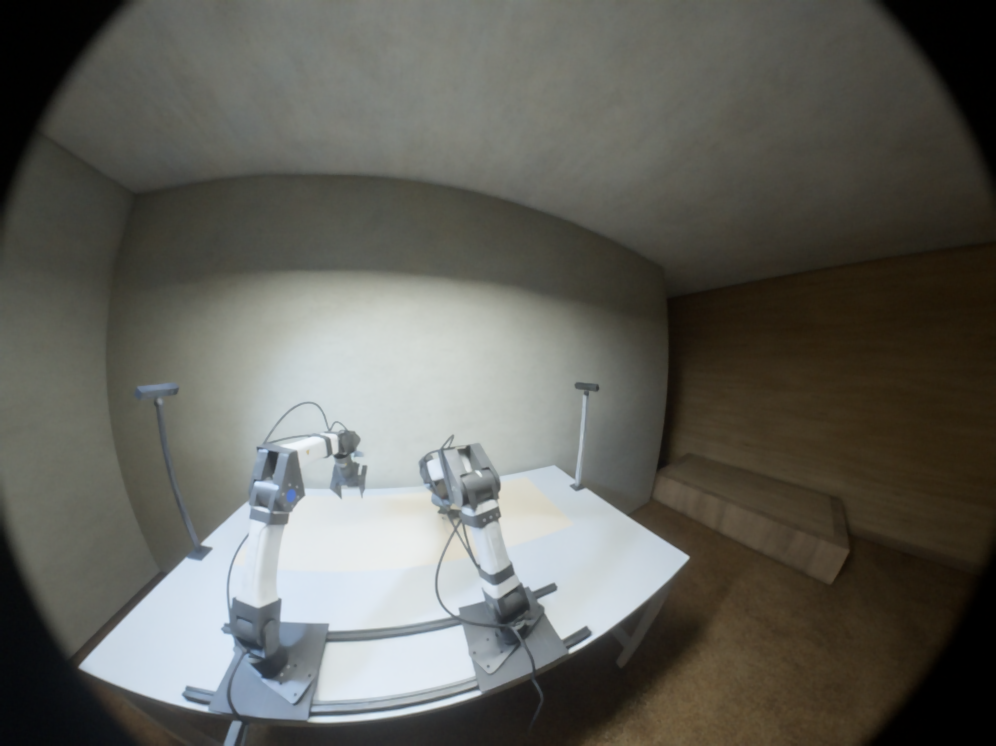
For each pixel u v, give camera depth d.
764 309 1.394
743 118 0.307
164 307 0.416
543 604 0.380
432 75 0.379
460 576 0.466
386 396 0.908
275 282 0.682
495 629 0.292
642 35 0.203
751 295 1.506
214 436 0.561
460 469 0.386
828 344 0.853
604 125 0.547
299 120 0.401
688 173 0.658
